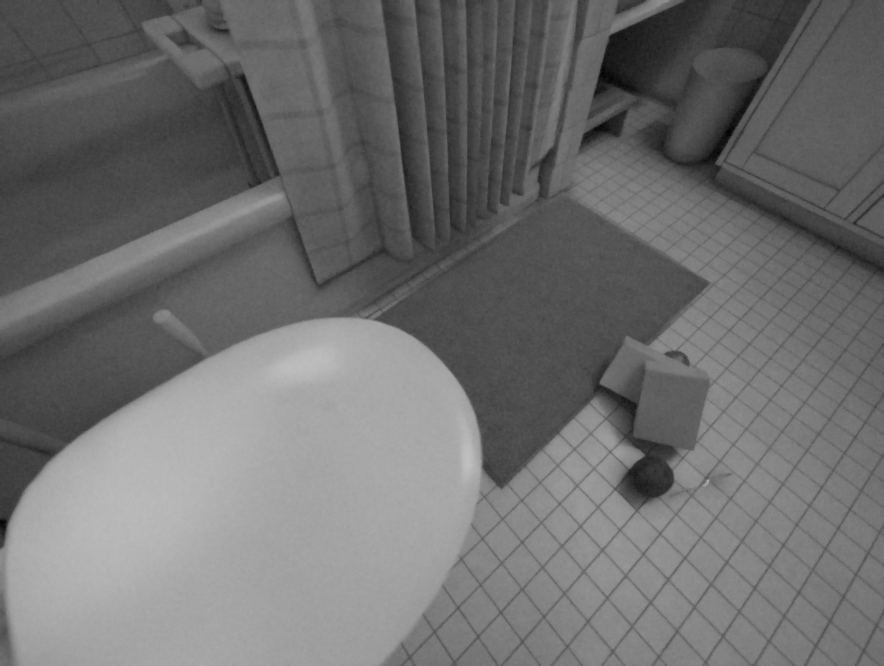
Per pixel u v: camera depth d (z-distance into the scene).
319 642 0.323
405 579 0.346
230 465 0.399
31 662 0.319
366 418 0.424
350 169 0.735
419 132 0.704
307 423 0.422
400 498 0.381
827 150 1.015
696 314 1.021
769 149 1.109
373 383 0.447
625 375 0.850
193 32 0.782
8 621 0.339
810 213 1.154
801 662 0.643
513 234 1.182
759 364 0.939
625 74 1.648
